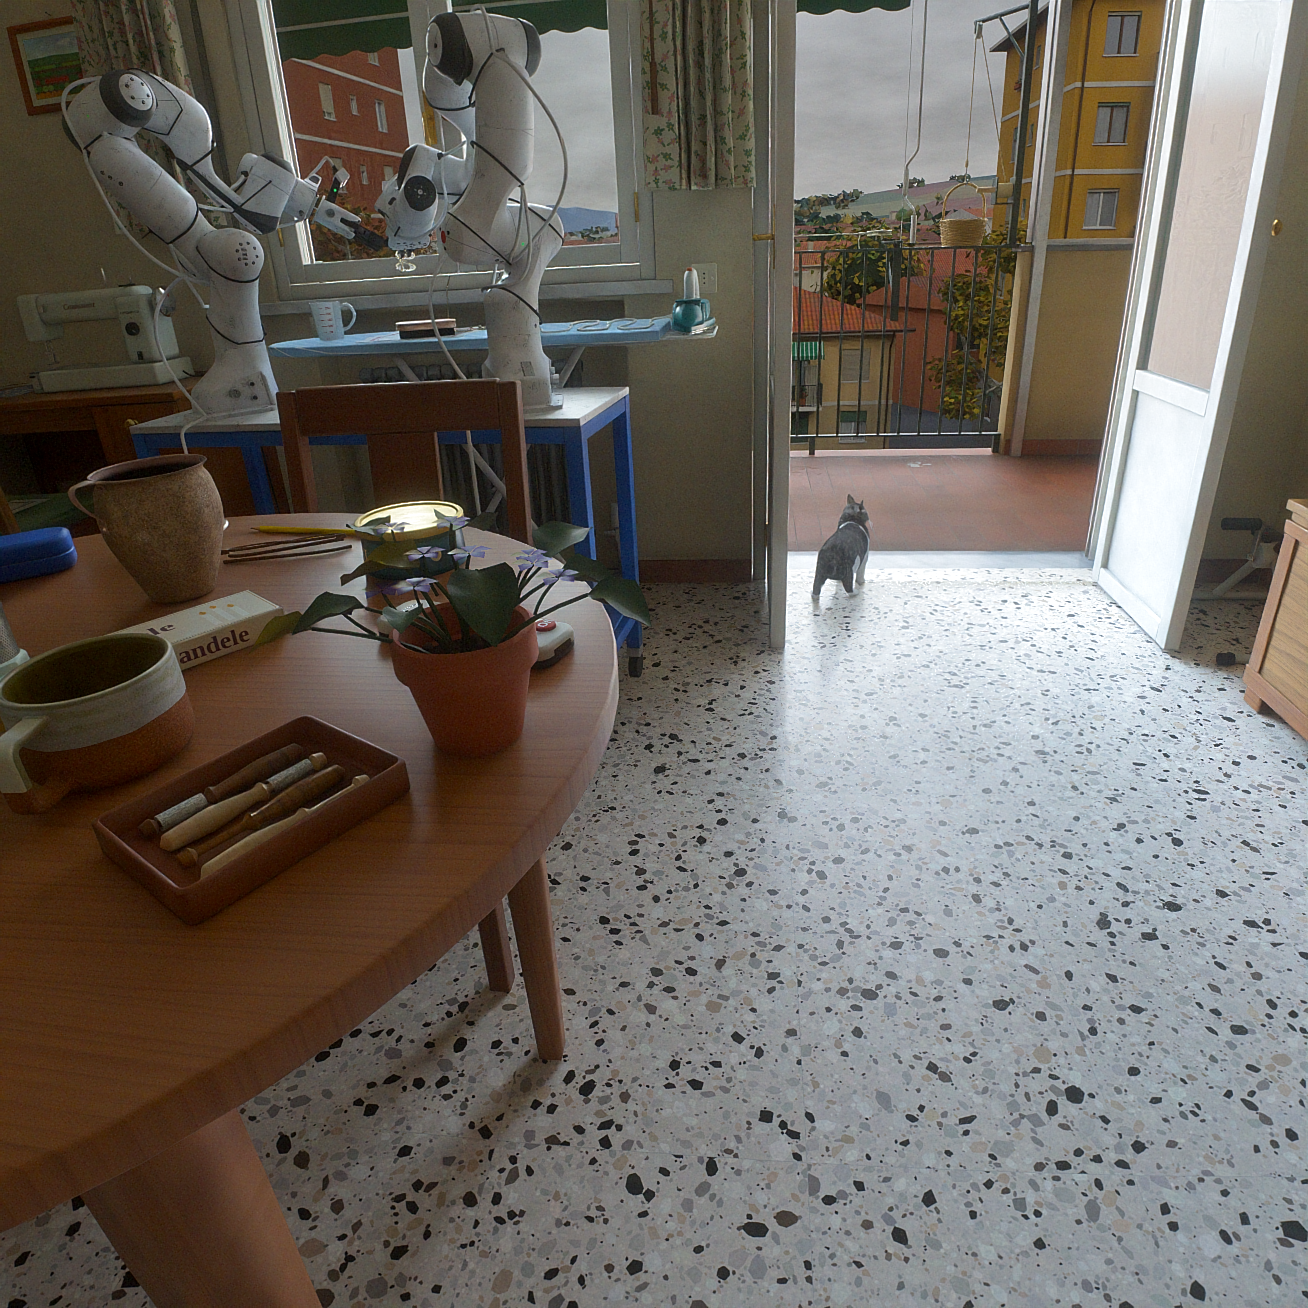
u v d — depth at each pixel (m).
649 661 2.317
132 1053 0.332
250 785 0.495
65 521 2.247
